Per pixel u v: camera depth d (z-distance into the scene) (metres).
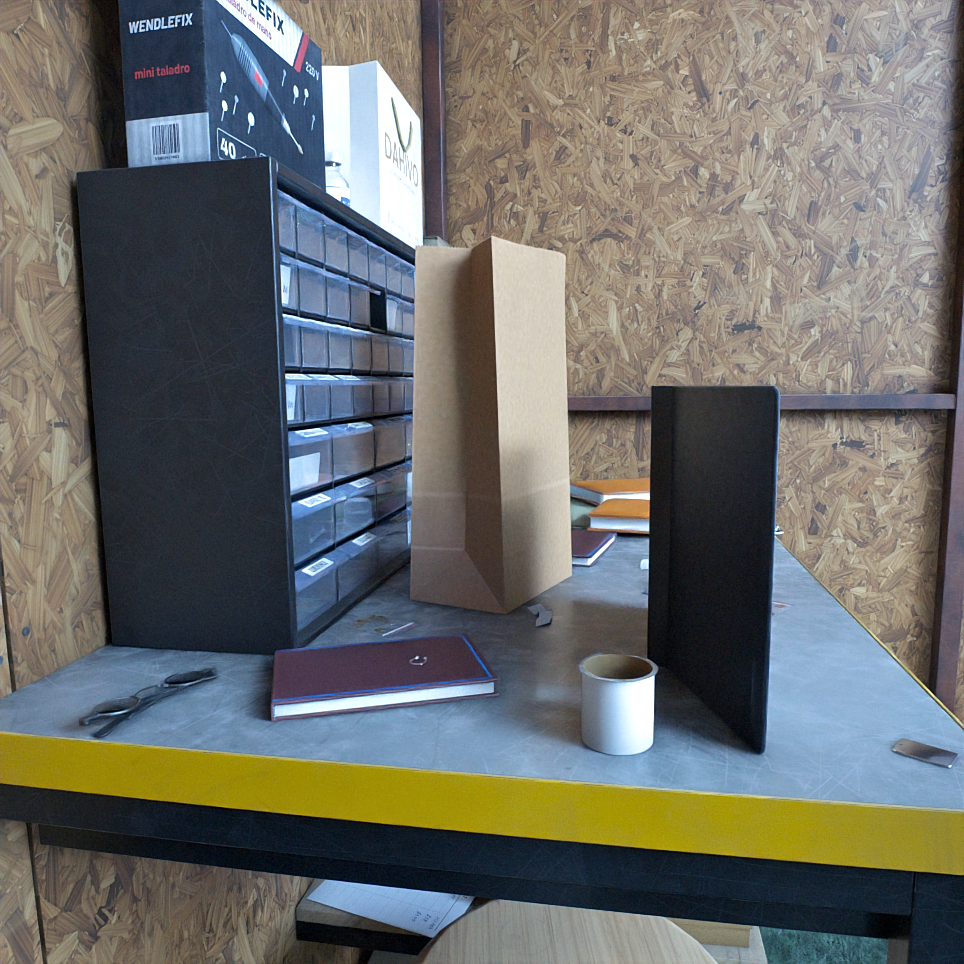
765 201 1.513
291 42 0.678
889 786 0.385
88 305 0.577
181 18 0.547
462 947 0.739
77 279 0.582
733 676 0.448
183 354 0.568
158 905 0.692
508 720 0.470
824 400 1.509
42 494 0.549
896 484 1.538
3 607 0.519
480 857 0.414
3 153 0.509
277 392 0.558
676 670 0.533
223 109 0.573
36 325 0.541
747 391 0.421
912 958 0.378
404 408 0.923
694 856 0.392
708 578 0.478
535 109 1.570
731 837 0.383
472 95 1.589
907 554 1.552
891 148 1.459
